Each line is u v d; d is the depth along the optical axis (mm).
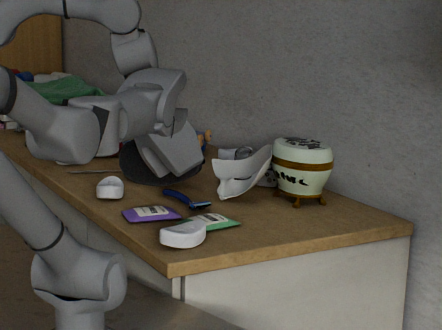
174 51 2247
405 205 1458
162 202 1505
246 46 1900
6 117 2261
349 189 1601
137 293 1192
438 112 1363
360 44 1528
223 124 2036
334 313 1381
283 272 1300
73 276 943
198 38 2112
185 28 2174
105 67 2735
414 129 1419
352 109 1568
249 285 1270
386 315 1449
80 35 2929
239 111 1958
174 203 1500
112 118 964
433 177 1388
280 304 1312
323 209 1488
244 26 1900
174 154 1377
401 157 1456
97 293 949
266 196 1569
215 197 1551
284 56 1761
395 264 1432
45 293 977
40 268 971
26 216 832
